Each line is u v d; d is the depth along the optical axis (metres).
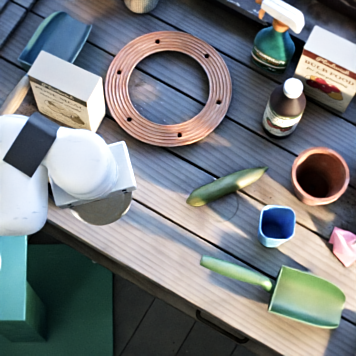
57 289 2.450
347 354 1.583
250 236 1.644
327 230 1.652
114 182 1.084
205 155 1.688
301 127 1.714
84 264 2.474
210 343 2.434
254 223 1.652
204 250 1.632
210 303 1.603
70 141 0.974
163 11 1.779
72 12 1.771
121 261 1.621
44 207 0.990
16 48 1.742
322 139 1.708
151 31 1.764
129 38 1.758
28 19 1.763
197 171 1.679
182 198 1.661
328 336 1.592
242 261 1.641
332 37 1.575
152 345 2.426
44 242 2.502
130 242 1.632
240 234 1.645
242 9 1.721
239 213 1.657
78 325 2.422
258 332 1.590
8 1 1.748
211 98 1.704
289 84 1.532
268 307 1.576
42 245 2.486
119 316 2.447
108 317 2.432
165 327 2.443
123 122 1.682
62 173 0.970
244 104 1.724
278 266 1.629
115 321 2.442
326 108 1.730
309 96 1.734
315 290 1.609
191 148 1.692
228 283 1.615
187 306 2.262
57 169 0.971
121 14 1.774
